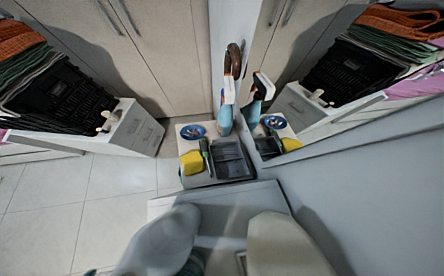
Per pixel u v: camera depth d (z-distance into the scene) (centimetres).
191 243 14.6
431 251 9.4
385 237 12.0
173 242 12.6
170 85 95.0
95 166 118.8
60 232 95.7
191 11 57.0
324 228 19.3
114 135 69.9
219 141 51.7
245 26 28.1
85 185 111.1
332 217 17.4
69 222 98.7
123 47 65.7
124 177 114.8
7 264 87.2
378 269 13.2
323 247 20.5
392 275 12.1
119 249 91.8
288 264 14.0
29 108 44.0
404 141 9.4
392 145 10.1
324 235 19.6
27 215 100.3
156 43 66.2
